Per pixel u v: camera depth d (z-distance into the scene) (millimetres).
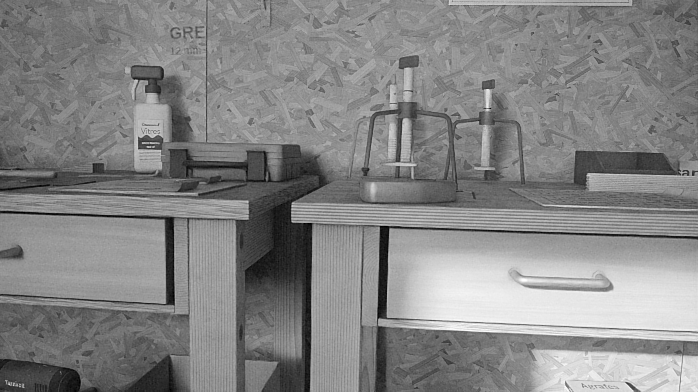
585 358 1366
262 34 1369
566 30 1297
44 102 1442
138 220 802
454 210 723
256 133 1394
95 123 1434
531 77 1315
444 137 1349
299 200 770
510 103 1326
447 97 1339
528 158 1334
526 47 1310
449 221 725
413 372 1413
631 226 703
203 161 1086
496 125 1334
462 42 1324
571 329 747
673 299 728
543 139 1326
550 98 1316
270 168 1112
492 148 1340
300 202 745
